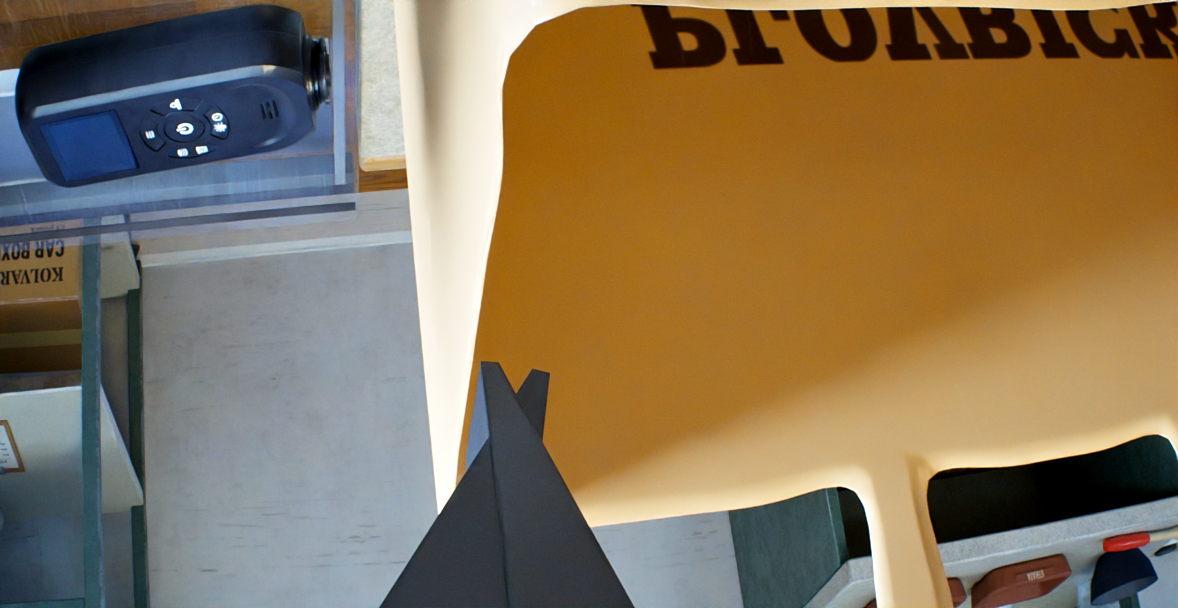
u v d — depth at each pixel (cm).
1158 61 31.8
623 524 236.7
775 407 26.4
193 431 229.0
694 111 28.7
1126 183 30.2
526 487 9.6
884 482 26.2
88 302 182.7
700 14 29.6
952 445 26.8
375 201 250.3
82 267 200.9
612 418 25.7
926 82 30.1
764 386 26.5
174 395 230.8
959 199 29.1
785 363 26.8
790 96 29.2
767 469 25.9
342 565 225.2
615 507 25.1
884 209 28.6
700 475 25.6
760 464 25.9
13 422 182.8
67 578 215.2
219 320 237.5
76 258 196.8
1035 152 30.0
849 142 29.1
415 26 23.9
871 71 29.9
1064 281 28.8
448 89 18.9
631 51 29.0
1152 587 249.6
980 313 28.1
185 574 219.5
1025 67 30.8
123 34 48.2
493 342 26.0
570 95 28.3
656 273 27.1
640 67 28.8
